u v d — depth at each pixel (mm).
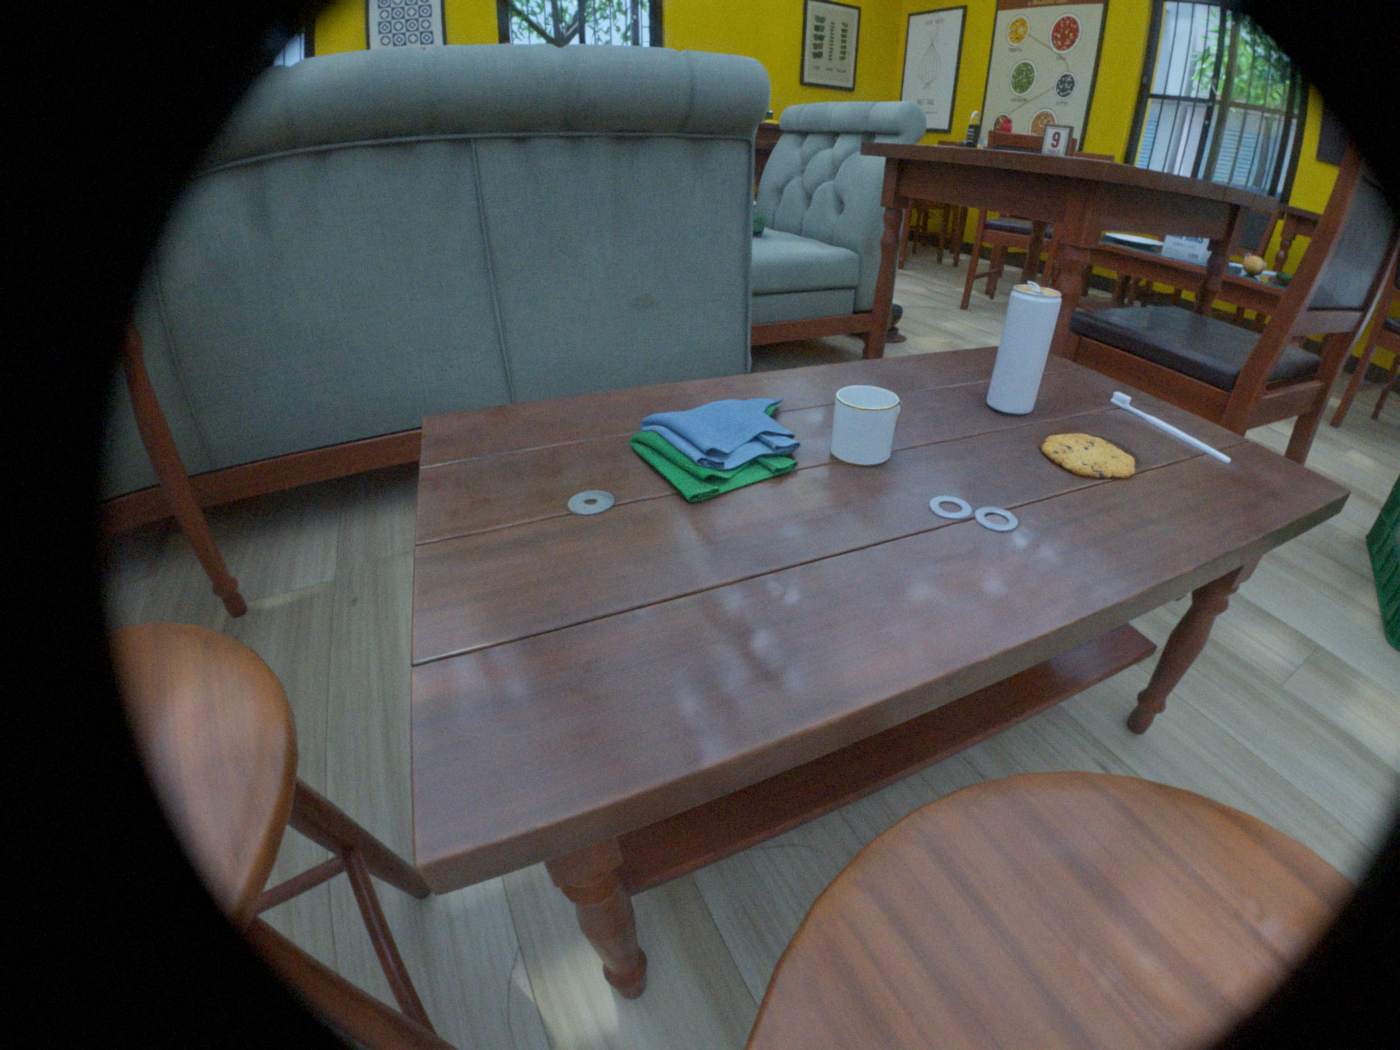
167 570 1046
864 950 219
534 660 352
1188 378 1027
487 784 281
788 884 665
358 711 824
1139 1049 184
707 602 404
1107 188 971
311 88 772
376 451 1162
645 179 1176
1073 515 524
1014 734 858
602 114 1035
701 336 1419
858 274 2054
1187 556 477
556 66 946
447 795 273
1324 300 873
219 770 256
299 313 979
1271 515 543
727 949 602
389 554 1144
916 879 244
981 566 453
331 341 1029
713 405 643
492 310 1160
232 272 886
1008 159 1046
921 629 391
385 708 834
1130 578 448
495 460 560
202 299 876
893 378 807
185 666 308
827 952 219
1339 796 749
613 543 456
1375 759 797
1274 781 781
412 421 1176
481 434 607
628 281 1276
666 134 1142
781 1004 205
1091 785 287
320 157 886
